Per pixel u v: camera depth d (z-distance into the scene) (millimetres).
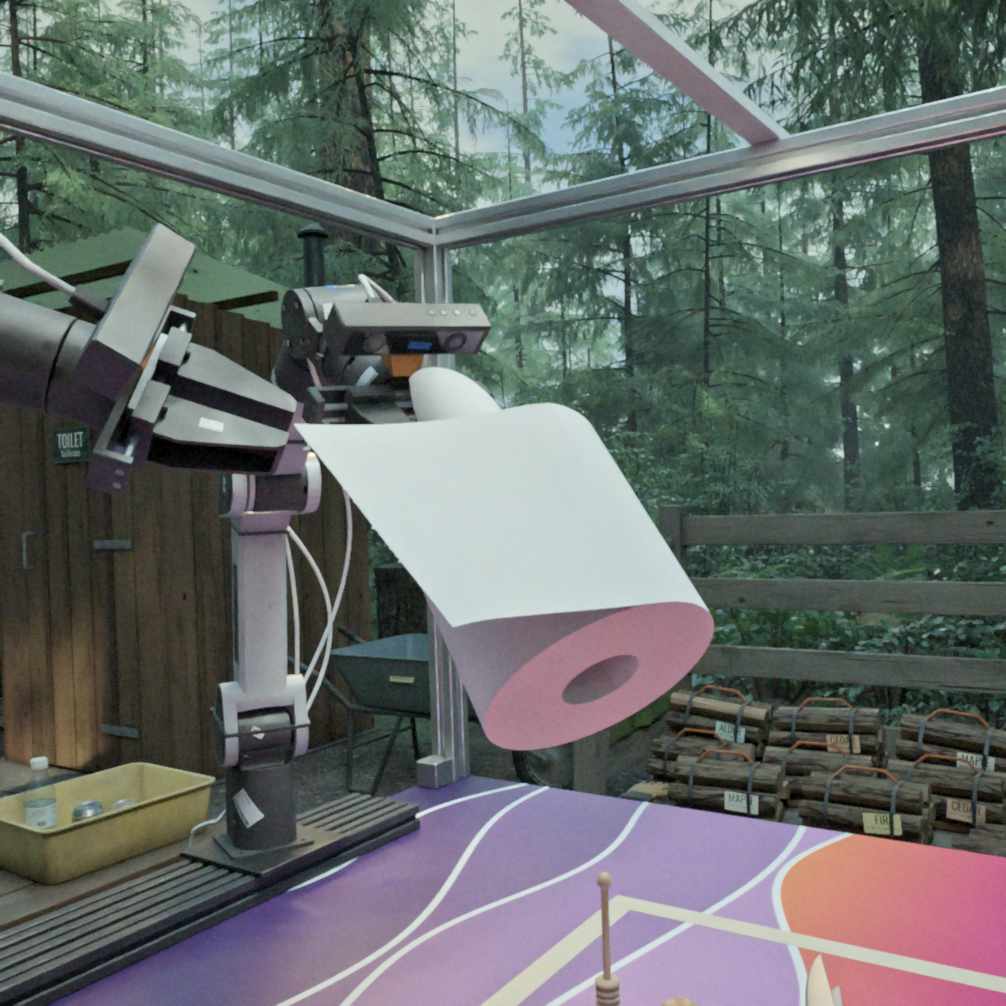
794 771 3490
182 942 951
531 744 624
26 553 4783
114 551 4424
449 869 1112
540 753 3898
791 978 839
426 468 566
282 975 878
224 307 4918
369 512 518
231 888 1004
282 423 617
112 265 4426
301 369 866
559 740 638
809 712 3616
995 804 3102
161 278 554
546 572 528
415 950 917
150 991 857
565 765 3902
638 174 1266
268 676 1091
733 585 4134
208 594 4415
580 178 16882
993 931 912
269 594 1083
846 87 8269
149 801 2201
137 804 2179
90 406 561
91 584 4516
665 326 15909
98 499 4477
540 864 1117
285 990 851
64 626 4633
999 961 855
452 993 835
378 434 576
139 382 577
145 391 563
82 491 4525
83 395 557
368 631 5309
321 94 10447
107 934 908
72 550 4588
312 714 4927
